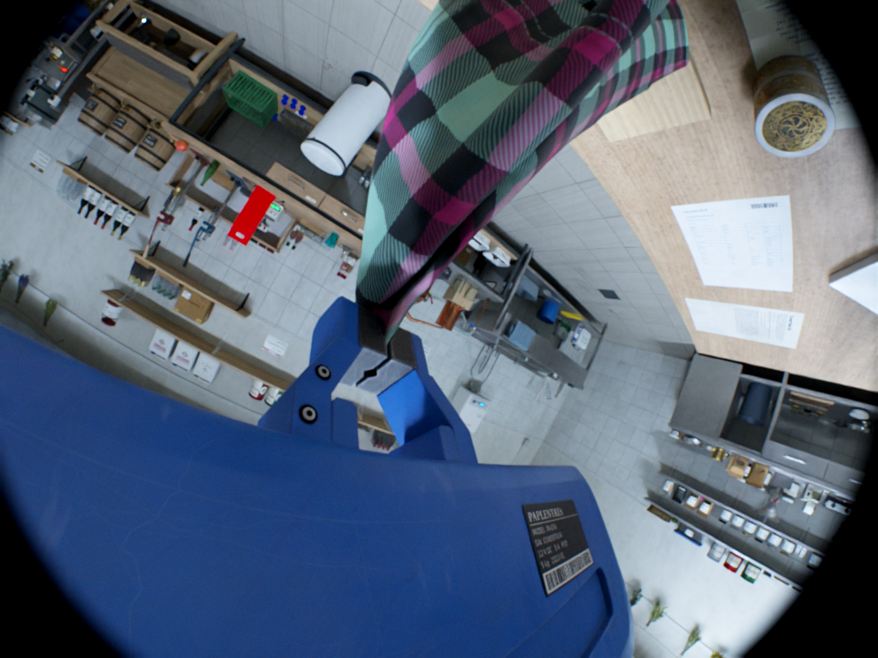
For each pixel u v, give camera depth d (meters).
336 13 1.063
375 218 0.082
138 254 1.639
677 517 1.918
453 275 2.528
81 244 1.544
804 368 0.401
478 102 0.067
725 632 1.078
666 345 2.785
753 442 1.783
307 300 2.463
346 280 2.586
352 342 0.069
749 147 0.199
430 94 0.073
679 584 1.635
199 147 1.427
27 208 1.245
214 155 1.478
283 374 2.435
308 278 2.446
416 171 0.074
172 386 2.013
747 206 0.257
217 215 1.825
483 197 0.066
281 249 2.320
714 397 1.949
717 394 1.936
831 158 0.135
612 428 3.194
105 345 1.718
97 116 1.256
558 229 2.086
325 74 1.580
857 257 0.171
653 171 0.322
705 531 1.699
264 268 2.279
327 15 1.088
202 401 2.138
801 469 1.102
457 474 0.053
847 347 0.266
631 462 2.765
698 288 0.471
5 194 1.109
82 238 1.542
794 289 0.289
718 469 1.950
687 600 1.489
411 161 0.075
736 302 0.420
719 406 1.876
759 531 1.307
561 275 2.809
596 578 0.064
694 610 1.387
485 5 0.063
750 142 0.194
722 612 1.203
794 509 1.210
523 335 2.553
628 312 2.659
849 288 0.195
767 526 1.252
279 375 2.420
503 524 0.051
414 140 0.075
